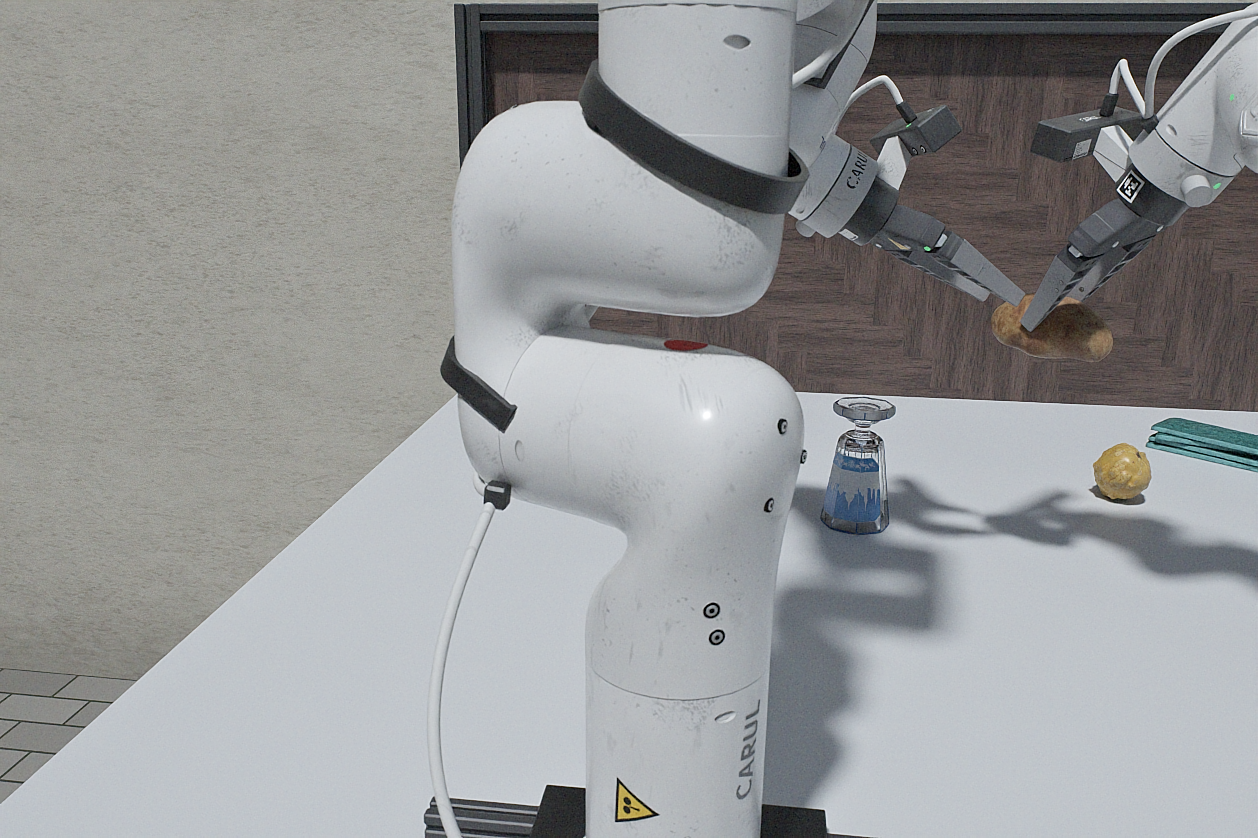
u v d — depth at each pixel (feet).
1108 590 3.324
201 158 6.831
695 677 1.578
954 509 3.991
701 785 1.640
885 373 5.552
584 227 1.453
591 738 1.718
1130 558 3.567
